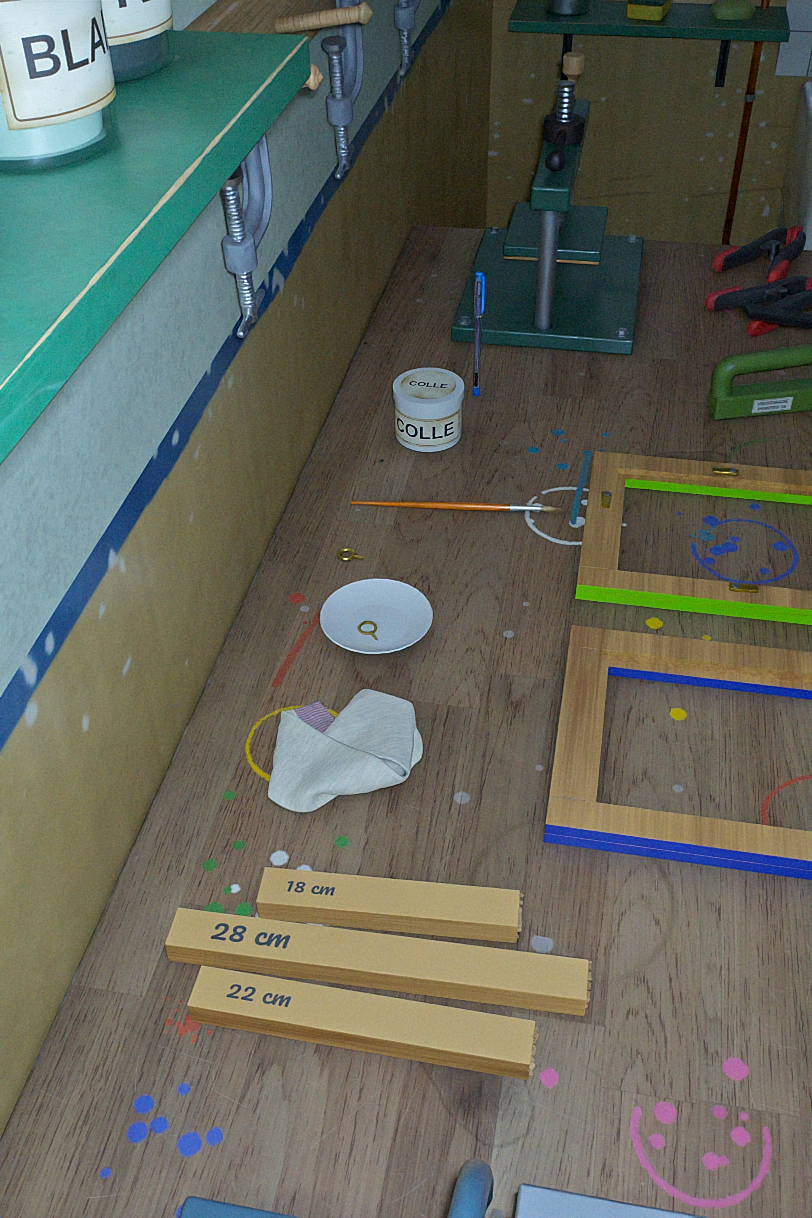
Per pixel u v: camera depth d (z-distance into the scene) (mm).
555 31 2150
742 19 2133
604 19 2147
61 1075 741
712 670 987
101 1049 754
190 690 976
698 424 1298
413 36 1575
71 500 718
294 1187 687
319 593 1092
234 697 991
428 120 1752
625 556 1125
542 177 1324
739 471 1197
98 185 430
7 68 413
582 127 1392
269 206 898
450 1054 731
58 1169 697
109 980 791
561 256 1435
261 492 1114
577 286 1512
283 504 1196
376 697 969
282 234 1088
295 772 913
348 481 1227
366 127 1367
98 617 776
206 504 963
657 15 2127
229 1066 744
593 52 2311
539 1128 711
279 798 901
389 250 1577
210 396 943
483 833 879
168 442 864
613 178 2462
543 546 1139
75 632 744
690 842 842
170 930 797
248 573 1102
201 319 904
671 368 1391
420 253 1641
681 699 980
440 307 1518
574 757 905
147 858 867
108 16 497
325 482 1226
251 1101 726
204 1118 719
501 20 2306
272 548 1144
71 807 768
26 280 372
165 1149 705
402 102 1551
